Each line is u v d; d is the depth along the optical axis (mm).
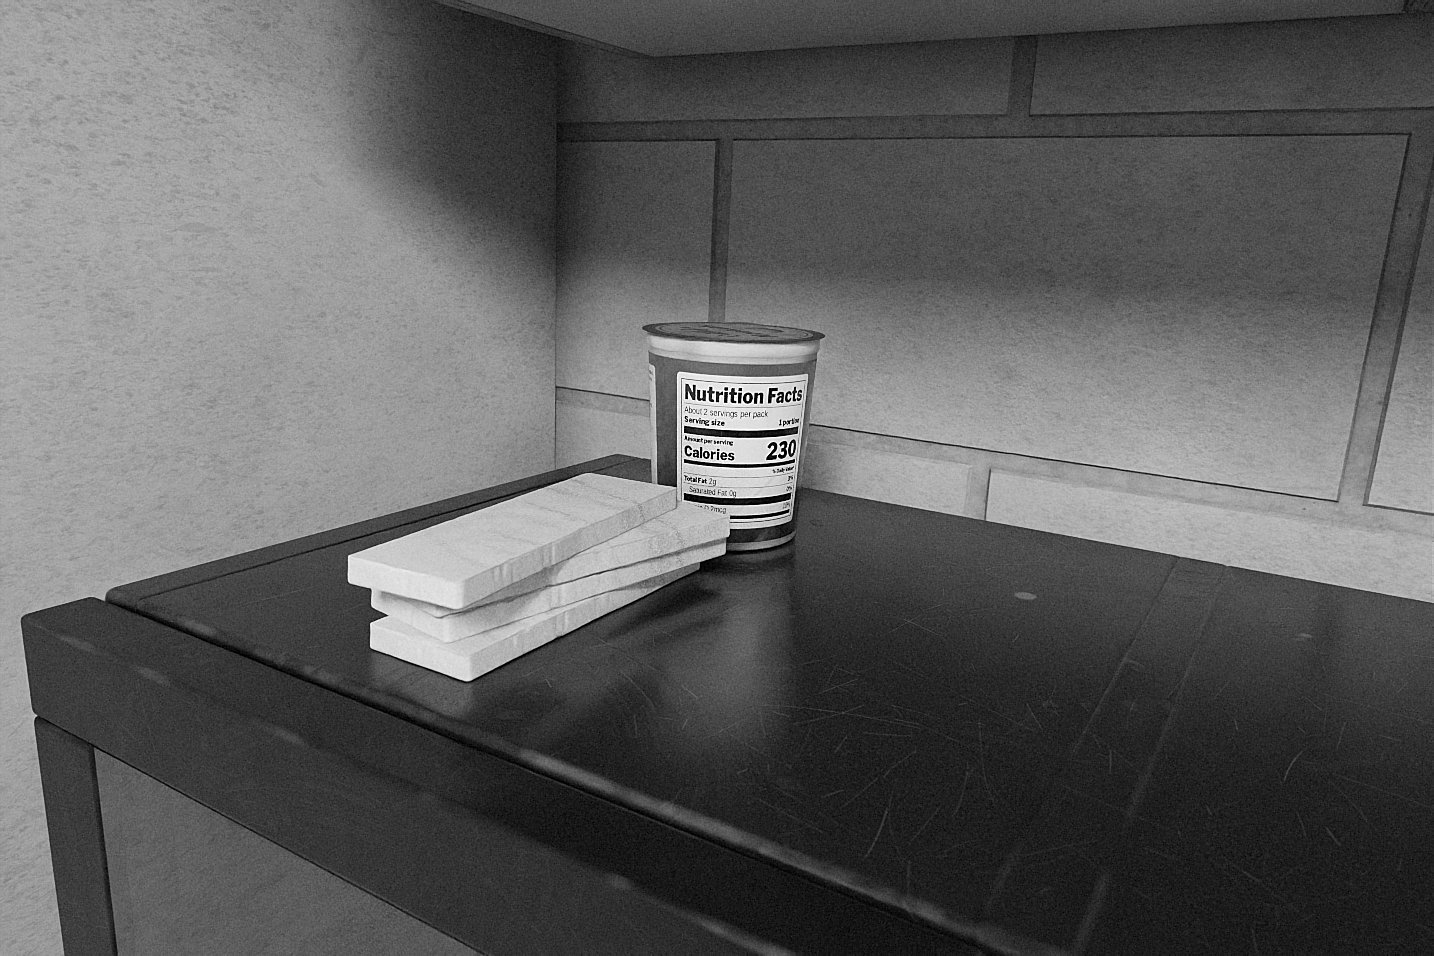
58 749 394
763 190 694
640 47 667
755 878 251
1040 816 281
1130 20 526
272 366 599
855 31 585
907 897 244
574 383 812
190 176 538
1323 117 524
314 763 305
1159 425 590
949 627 415
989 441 644
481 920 278
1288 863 264
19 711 508
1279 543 568
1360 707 357
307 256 607
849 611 428
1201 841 272
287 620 392
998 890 248
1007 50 596
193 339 554
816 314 690
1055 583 475
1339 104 517
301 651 365
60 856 411
